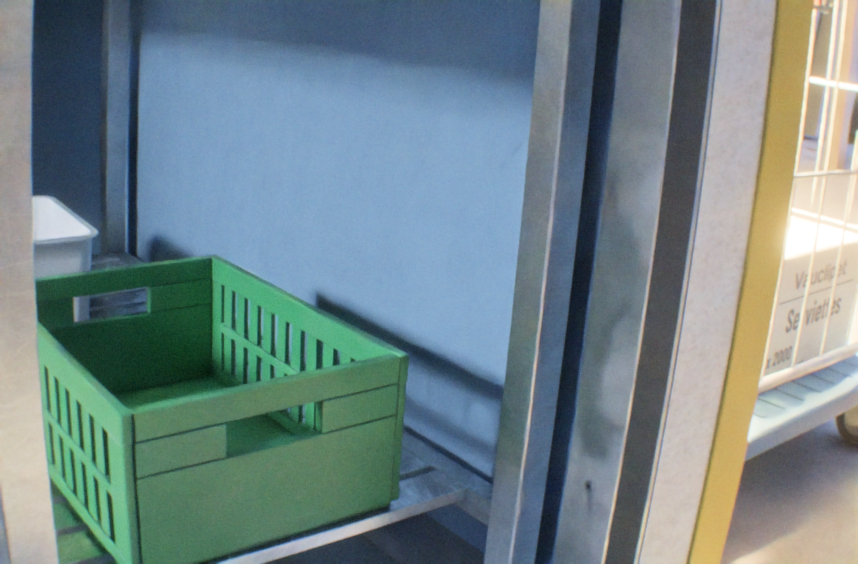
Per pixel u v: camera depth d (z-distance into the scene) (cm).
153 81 172.7
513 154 102.0
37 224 159.1
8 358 61.1
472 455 113.4
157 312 120.1
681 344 88.1
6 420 62.1
